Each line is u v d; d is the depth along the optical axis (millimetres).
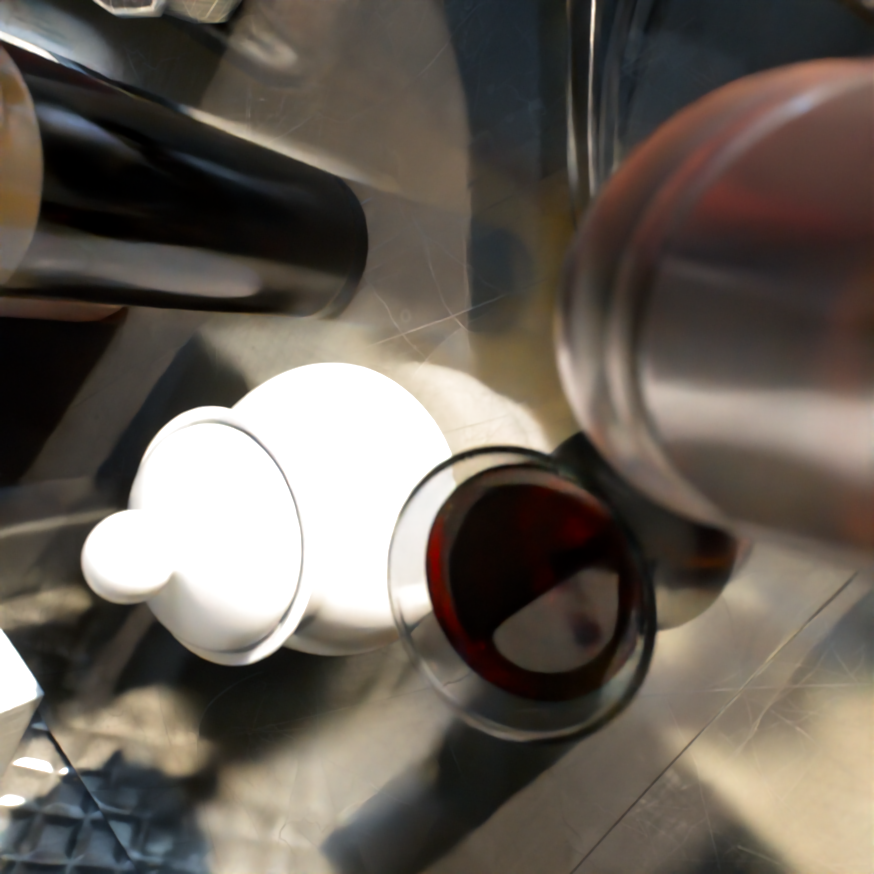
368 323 277
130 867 372
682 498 80
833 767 205
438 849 275
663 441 72
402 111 262
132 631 363
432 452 227
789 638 208
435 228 259
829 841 207
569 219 233
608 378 84
